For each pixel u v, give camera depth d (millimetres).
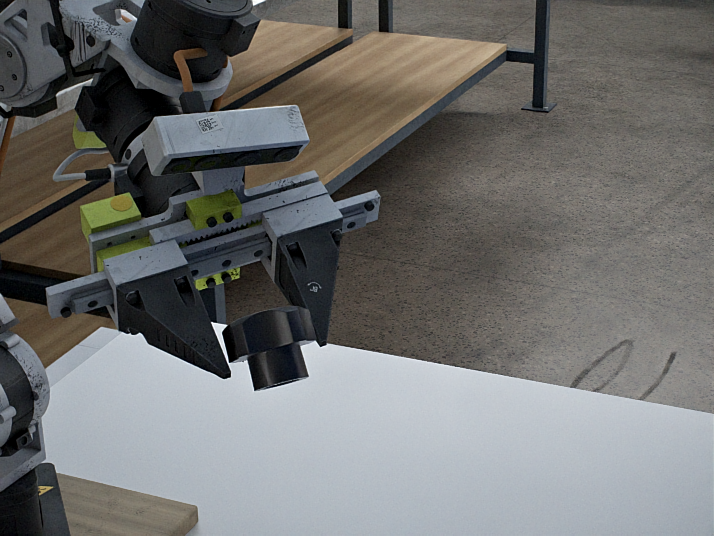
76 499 1184
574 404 1353
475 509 1191
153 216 801
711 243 3840
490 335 3350
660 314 3440
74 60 838
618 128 4759
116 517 1158
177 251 785
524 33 5937
